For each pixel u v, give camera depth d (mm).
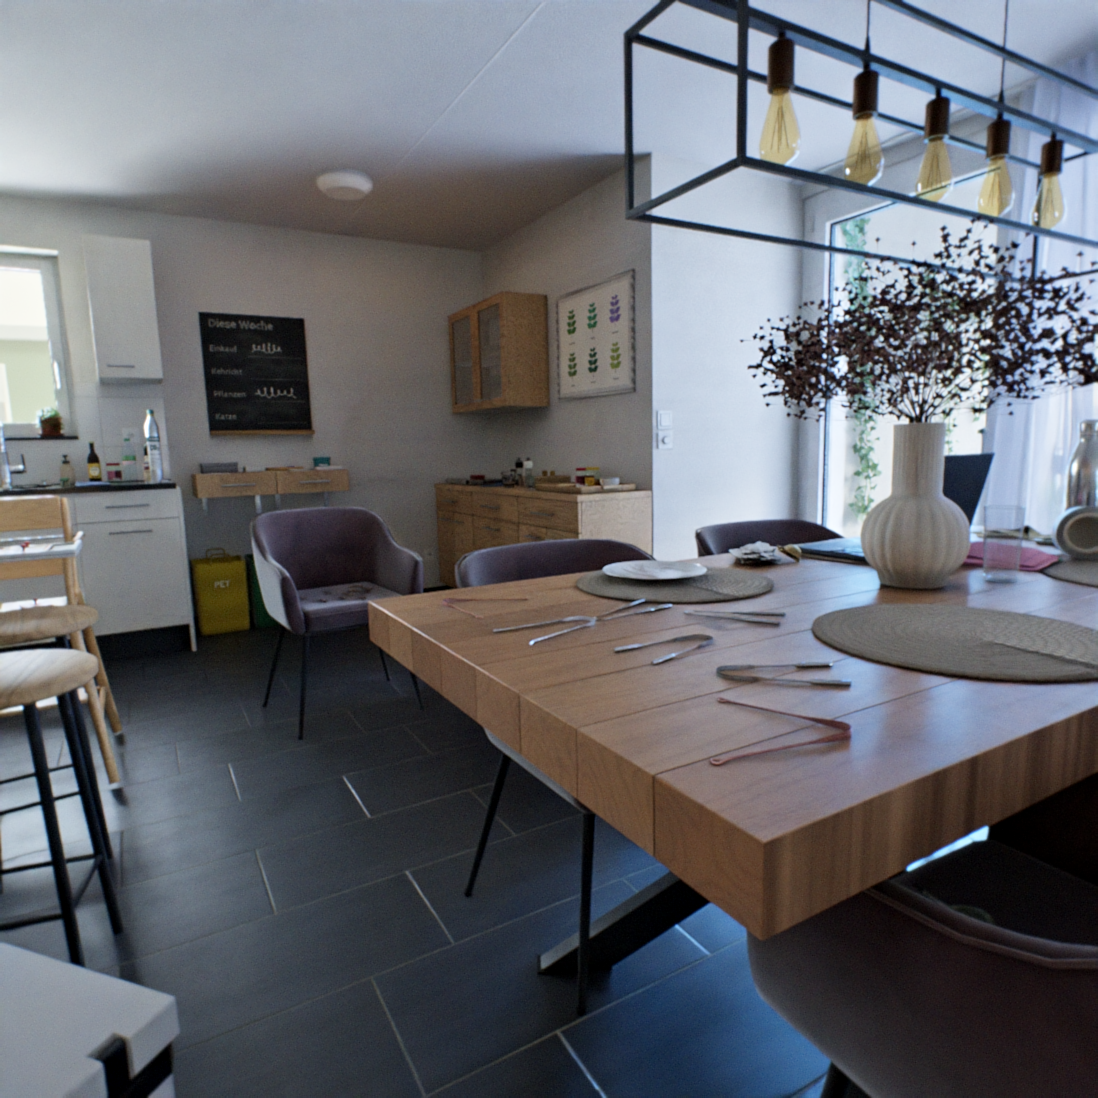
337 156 3315
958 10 2307
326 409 4590
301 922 1579
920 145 3270
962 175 3135
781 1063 1189
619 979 1385
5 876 1784
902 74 1208
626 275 3582
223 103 2787
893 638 958
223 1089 1168
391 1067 1201
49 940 1542
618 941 1408
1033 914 831
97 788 1826
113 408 4004
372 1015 1313
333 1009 1329
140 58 2458
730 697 763
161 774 2334
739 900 512
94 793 1821
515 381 4243
